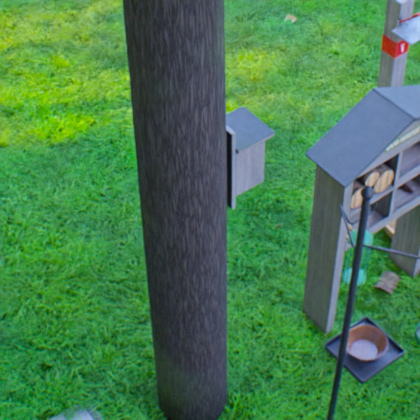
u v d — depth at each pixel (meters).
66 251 4.599
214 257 3.146
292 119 5.436
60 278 4.450
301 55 5.946
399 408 3.739
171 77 2.640
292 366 3.964
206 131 2.790
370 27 6.133
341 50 5.961
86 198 4.937
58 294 4.399
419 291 4.268
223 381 3.675
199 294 3.212
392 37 4.586
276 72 5.803
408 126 3.539
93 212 4.847
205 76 2.672
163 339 3.419
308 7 6.423
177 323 3.308
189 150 2.804
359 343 2.928
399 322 4.152
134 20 2.583
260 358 4.029
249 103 5.570
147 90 2.704
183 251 3.064
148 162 2.882
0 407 3.838
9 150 5.288
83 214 4.854
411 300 4.267
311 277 4.041
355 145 3.564
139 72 2.685
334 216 3.693
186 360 3.442
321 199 3.735
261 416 3.746
